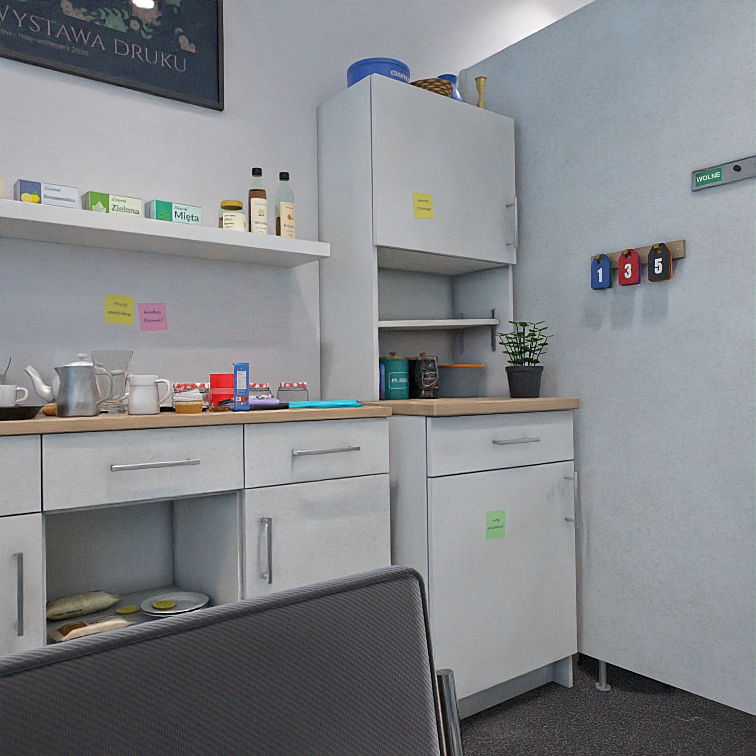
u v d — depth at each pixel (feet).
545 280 7.552
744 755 5.740
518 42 7.840
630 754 5.781
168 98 6.313
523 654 6.540
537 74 7.625
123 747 1.257
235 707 1.402
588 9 7.092
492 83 8.162
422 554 5.966
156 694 1.314
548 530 6.793
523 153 7.790
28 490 4.248
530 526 6.632
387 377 7.300
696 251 6.197
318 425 5.537
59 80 5.755
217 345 6.572
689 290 6.251
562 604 6.906
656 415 6.515
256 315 6.828
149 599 5.527
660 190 6.470
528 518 6.616
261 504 5.216
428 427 5.904
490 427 6.319
